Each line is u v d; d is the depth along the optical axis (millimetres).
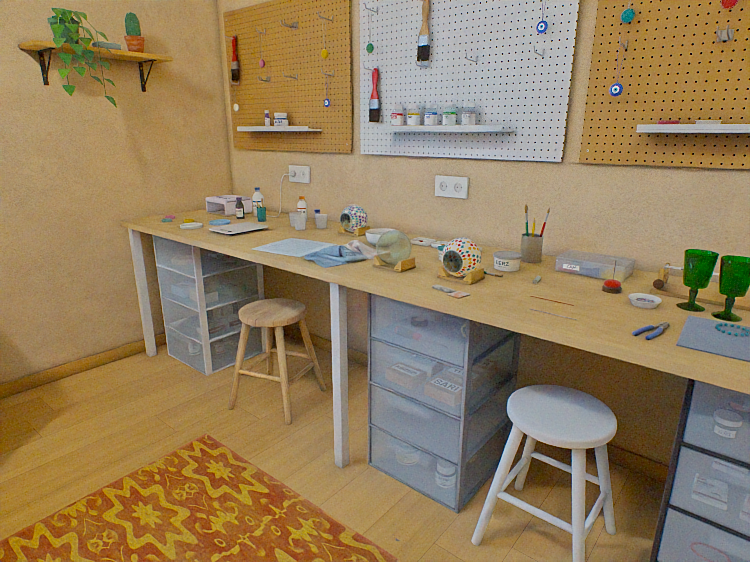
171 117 2641
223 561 1411
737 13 1326
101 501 1632
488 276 1545
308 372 2528
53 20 2052
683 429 1102
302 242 1994
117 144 2456
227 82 2817
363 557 1422
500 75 1776
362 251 1767
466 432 1526
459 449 1529
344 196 2432
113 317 2602
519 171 1834
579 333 1109
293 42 2389
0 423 2076
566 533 1520
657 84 1478
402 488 1709
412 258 1622
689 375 966
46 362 2392
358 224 2115
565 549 1462
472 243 1467
